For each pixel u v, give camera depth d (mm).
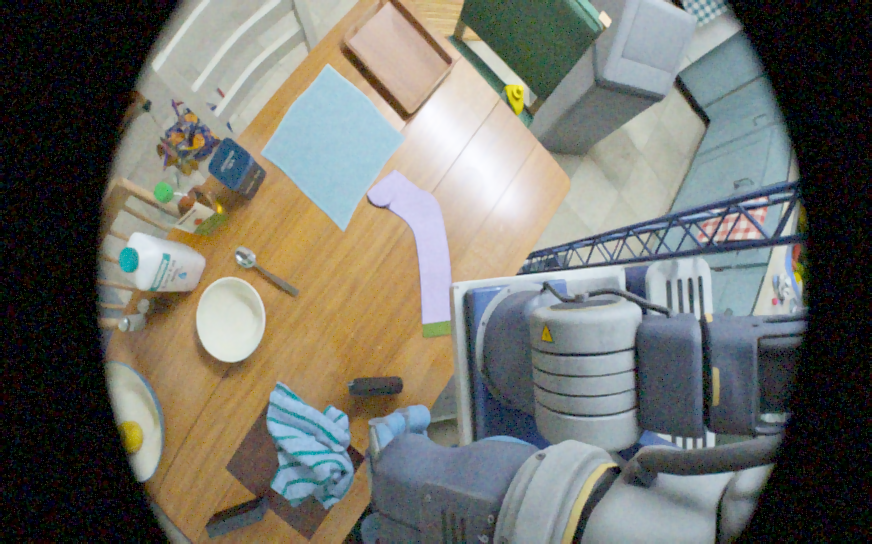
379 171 851
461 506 124
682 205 1750
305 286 804
